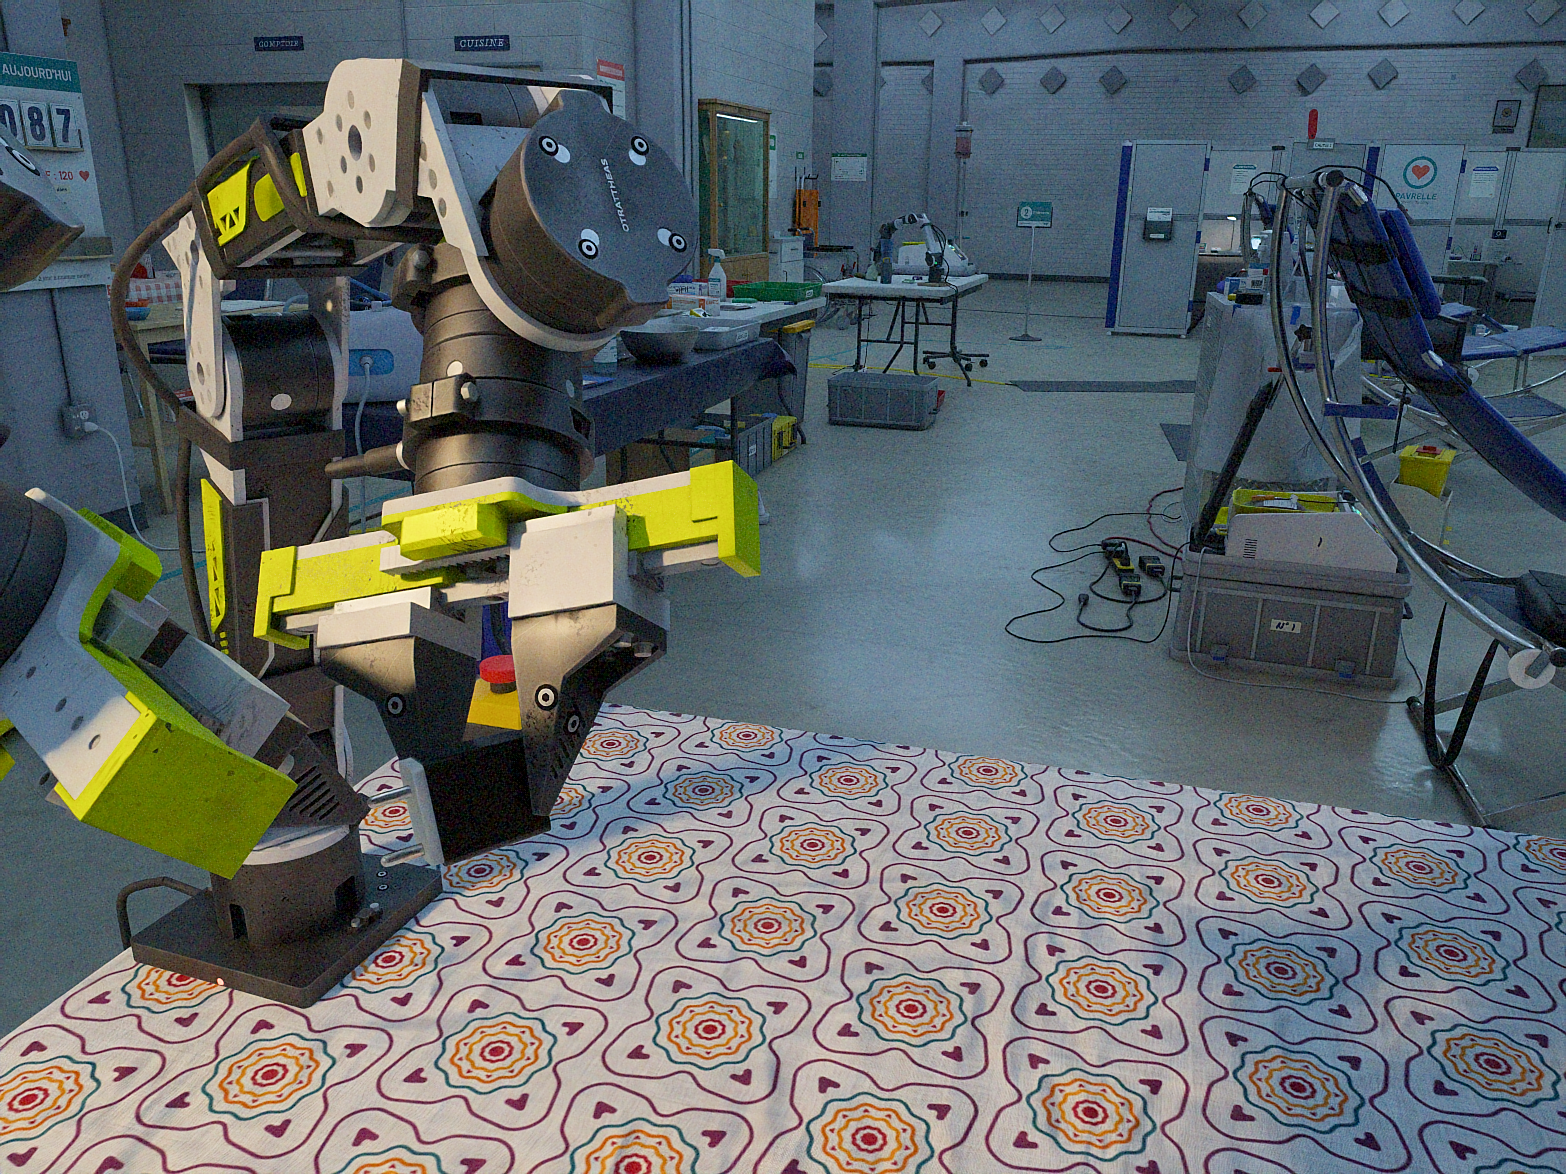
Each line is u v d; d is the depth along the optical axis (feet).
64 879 7.214
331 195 1.489
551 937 2.624
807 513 15.783
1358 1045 2.327
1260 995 2.469
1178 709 9.876
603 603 1.193
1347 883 2.881
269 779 0.746
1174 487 17.534
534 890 2.800
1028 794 3.288
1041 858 2.969
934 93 59.791
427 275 1.337
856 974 2.516
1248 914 2.749
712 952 2.581
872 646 11.153
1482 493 17.462
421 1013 2.376
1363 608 10.238
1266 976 2.530
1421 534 13.980
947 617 11.955
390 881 2.736
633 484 1.259
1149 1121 2.127
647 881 2.844
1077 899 2.798
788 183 38.957
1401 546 7.476
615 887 2.817
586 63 25.564
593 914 2.710
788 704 9.854
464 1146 2.047
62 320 13.152
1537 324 32.457
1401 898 2.822
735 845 3.007
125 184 29.871
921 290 22.052
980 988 2.477
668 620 1.303
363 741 9.076
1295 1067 2.265
